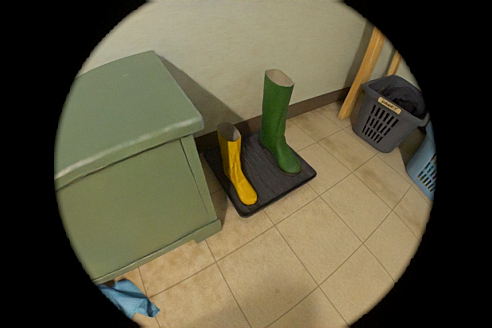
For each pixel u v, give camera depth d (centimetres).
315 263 50.2
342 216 60.2
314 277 47.6
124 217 27.1
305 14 55.1
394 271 46.7
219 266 49.3
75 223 21.5
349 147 83.7
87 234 24.5
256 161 74.9
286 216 60.0
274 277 47.7
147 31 36.9
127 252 35.4
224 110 68.8
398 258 49.4
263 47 57.5
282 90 53.7
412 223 57.5
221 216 59.4
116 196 23.1
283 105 58.5
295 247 53.3
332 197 65.3
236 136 53.8
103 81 27.6
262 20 50.0
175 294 43.8
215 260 50.4
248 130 84.9
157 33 38.6
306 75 79.4
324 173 72.7
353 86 83.0
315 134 89.1
